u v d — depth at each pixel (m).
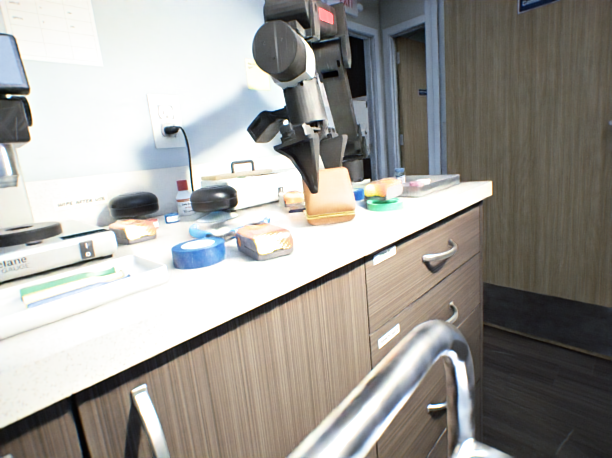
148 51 0.757
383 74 3.656
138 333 0.254
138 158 0.756
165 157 0.798
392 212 0.555
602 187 1.421
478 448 0.279
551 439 1.173
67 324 0.259
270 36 0.433
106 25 0.697
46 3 0.627
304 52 0.456
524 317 1.739
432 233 0.636
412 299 0.597
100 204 0.691
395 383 0.179
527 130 1.576
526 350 1.660
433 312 0.662
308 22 0.485
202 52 0.846
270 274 0.340
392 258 0.541
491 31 1.604
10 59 0.394
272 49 0.435
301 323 0.404
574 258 1.539
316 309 0.421
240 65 0.924
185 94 0.822
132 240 0.506
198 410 0.315
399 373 0.185
